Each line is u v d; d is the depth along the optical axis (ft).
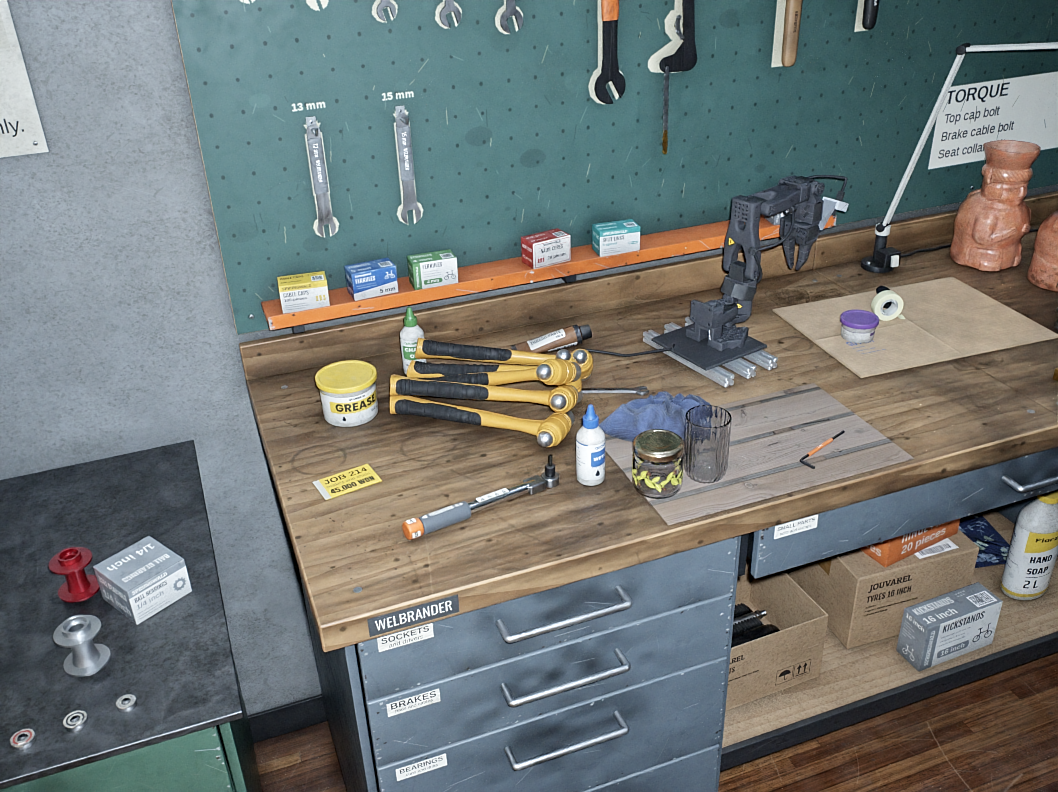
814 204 5.978
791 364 5.903
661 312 6.579
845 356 5.933
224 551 6.540
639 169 6.261
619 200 6.310
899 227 7.210
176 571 4.709
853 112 6.639
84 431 5.832
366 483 4.971
